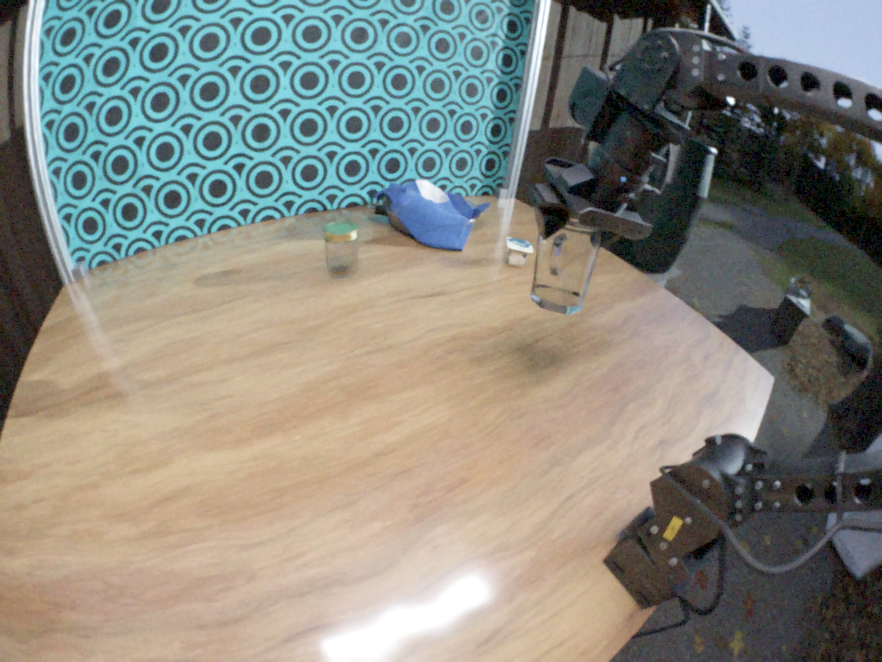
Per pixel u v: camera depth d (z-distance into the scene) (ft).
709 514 0.589
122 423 1.146
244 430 1.280
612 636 0.755
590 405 1.601
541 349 1.902
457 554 1.014
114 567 0.674
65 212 1.666
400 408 1.487
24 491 0.664
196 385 1.410
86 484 0.863
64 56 0.897
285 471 1.175
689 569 0.652
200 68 1.776
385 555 0.987
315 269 2.318
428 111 3.080
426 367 1.701
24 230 1.988
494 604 0.878
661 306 2.511
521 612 0.855
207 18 1.521
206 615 0.688
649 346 2.046
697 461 0.695
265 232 2.746
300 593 0.836
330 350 1.717
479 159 3.755
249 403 1.390
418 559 0.989
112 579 0.635
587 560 0.996
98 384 1.264
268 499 1.073
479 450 1.358
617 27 4.322
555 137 5.467
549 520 1.128
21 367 2.625
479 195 4.089
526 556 1.016
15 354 2.480
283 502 1.077
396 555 0.992
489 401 1.570
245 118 2.263
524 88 3.341
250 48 1.896
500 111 3.462
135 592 0.643
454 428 1.434
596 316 2.245
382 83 2.674
